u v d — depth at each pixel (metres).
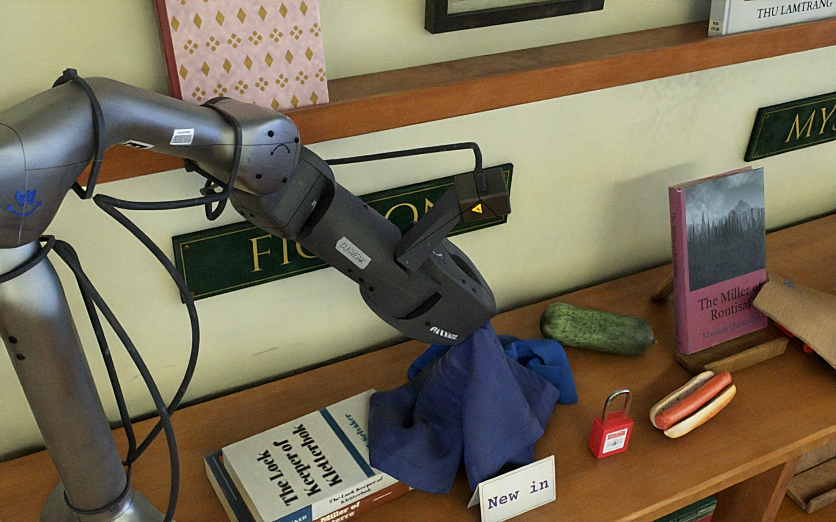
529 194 1.096
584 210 1.160
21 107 0.483
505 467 0.909
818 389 1.050
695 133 1.180
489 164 1.037
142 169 0.729
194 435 0.954
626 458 0.946
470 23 0.892
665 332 1.134
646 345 1.066
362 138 0.932
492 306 0.826
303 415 0.985
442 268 0.774
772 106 1.218
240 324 0.993
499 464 0.869
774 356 1.097
